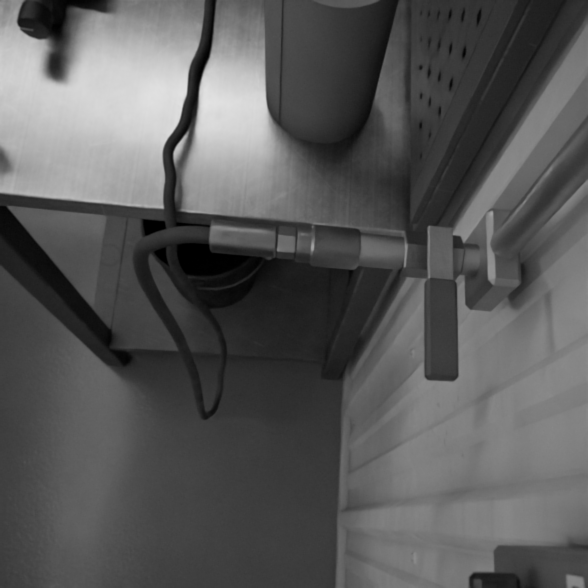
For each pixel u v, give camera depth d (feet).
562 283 1.338
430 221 2.199
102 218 5.178
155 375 4.891
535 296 1.463
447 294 1.337
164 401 4.846
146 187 2.172
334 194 2.288
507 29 1.346
